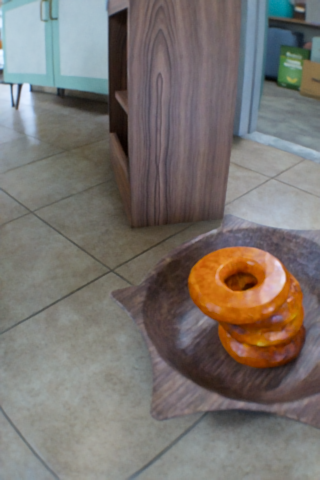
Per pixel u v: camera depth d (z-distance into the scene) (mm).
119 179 856
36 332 500
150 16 503
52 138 1264
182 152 669
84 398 410
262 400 372
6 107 1837
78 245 691
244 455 342
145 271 628
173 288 529
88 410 395
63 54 1207
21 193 880
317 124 1608
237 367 437
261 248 615
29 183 930
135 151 647
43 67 1339
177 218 754
